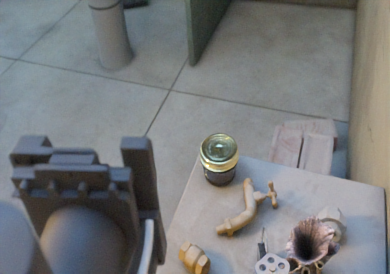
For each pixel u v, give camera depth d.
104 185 0.237
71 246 0.223
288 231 0.753
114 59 2.349
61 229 0.231
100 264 0.226
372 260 0.699
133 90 2.219
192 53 2.276
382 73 1.088
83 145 1.934
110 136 1.964
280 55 2.339
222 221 0.780
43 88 2.299
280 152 1.473
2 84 2.361
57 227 0.233
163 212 1.612
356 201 0.788
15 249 0.144
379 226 0.745
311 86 2.109
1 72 2.454
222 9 2.681
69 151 0.242
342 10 2.642
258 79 2.194
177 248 0.746
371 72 1.327
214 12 2.524
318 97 2.041
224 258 0.724
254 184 0.838
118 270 0.242
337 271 0.690
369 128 1.176
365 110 1.332
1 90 2.318
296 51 2.353
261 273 0.598
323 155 1.446
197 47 2.323
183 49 2.480
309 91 2.081
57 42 2.660
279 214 0.781
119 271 0.245
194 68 2.324
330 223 0.705
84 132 2.001
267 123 1.936
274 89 2.119
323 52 2.320
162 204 1.641
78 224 0.233
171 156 1.832
